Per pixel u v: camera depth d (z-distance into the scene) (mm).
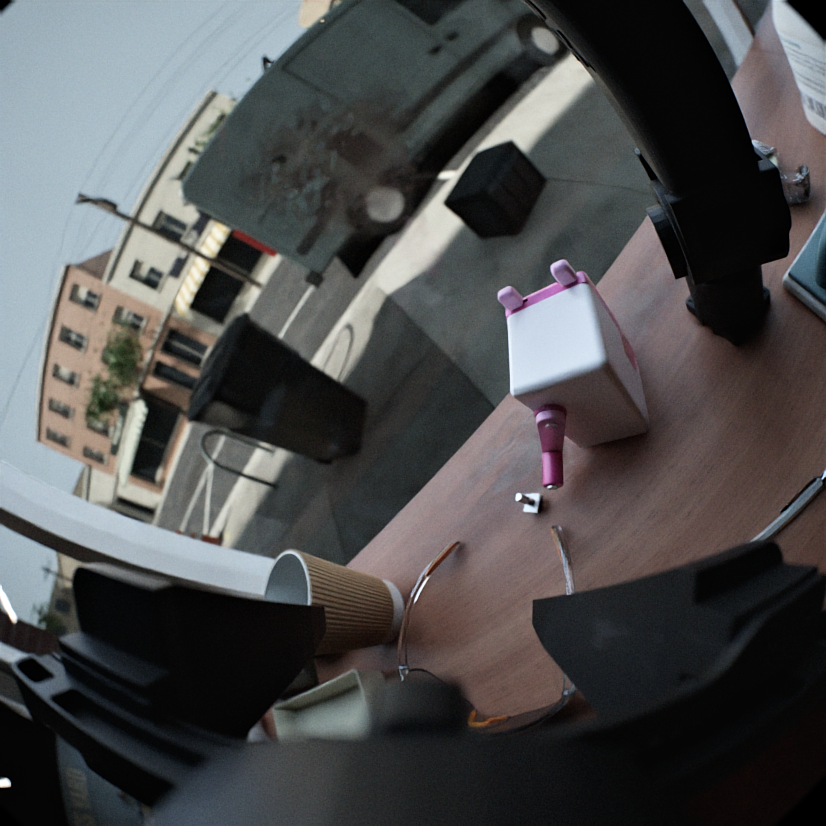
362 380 2957
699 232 105
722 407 167
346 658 338
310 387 2346
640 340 234
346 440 2474
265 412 2034
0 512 235
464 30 2348
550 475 226
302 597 326
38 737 1746
